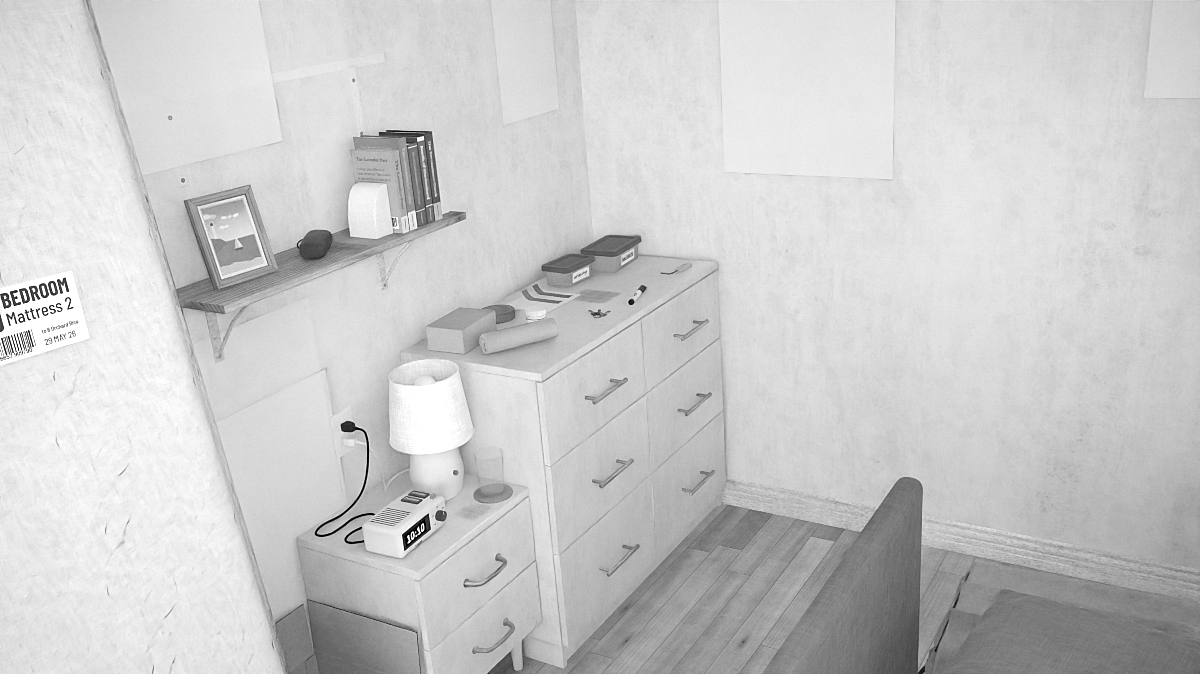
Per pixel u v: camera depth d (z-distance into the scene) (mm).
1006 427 3200
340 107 2660
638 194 3577
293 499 2676
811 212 3290
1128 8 2694
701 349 3458
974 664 1706
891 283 3235
